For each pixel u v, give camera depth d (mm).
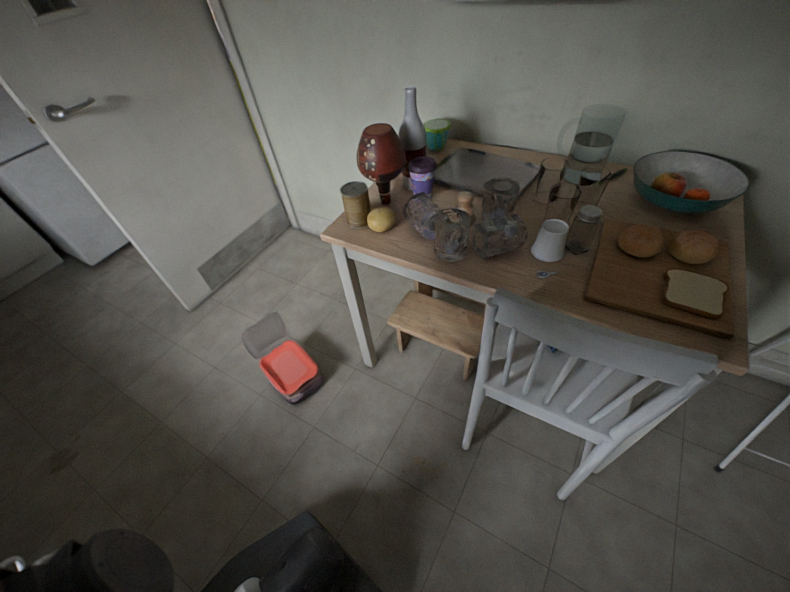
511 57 1083
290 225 2364
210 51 1564
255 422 1467
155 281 2130
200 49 1527
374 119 1479
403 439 1357
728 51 850
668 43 892
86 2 1180
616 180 1053
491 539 1122
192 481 1337
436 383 1497
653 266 797
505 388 964
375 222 968
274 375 1484
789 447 1204
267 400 1528
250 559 1011
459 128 1320
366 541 1154
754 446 1217
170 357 1738
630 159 1108
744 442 1095
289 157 1912
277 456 1365
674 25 866
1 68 1070
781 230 1037
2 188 1978
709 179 960
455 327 1380
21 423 1581
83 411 1588
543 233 832
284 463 1345
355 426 1411
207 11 1501
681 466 1200
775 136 909
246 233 2065
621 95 1011
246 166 1916
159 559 433
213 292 2012
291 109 1672
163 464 1391
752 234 1080
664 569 1032
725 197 905
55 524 1288
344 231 1029
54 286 2200
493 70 1132
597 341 592
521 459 1267
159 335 1840
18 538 1270
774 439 1224
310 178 1942
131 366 1726
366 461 1318
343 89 1456
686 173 992
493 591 1040
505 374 891
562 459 1253
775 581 991
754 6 785
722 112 929
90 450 1462
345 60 1365
